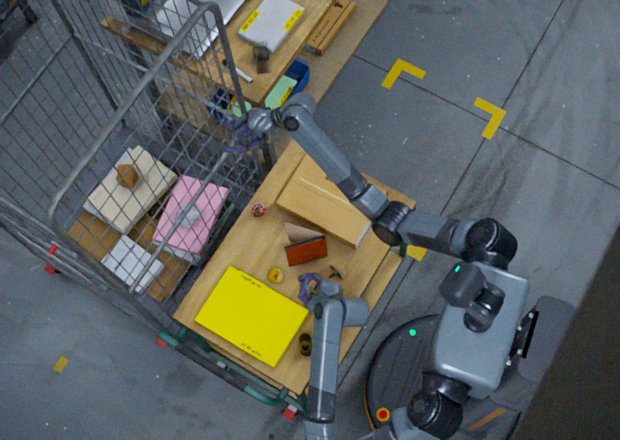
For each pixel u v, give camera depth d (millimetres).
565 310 1777
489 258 1908
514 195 3359
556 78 3560
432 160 3439
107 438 3069
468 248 1966
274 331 2390
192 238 3053
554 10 3700
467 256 1938
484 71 3591
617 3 3700
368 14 3477
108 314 3259
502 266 1916
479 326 1764
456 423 1805
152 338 3212
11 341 3236
